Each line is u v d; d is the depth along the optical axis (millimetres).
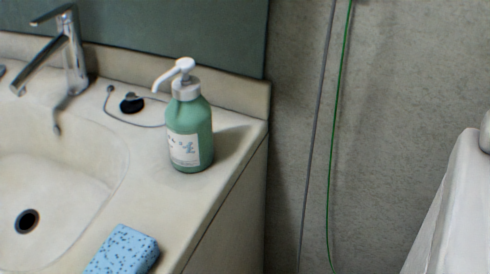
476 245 456
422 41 603
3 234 649
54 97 692
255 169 787
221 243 728
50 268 506
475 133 571
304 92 714
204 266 676
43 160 750
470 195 499
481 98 650
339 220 931
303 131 777
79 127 687
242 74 697
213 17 623
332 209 911
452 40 591
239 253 860
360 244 974
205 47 668
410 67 639
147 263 529
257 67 681
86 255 532
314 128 641
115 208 586
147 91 745
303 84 703
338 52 646
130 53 693
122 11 632
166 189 626
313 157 817
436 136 722
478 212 485
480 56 599
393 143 753
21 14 648
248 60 674
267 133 789
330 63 663
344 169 823
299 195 902
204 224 622
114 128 676
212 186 647
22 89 546
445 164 760
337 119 741
